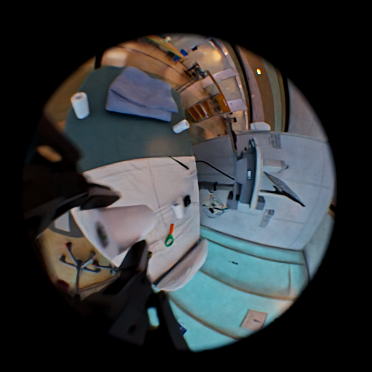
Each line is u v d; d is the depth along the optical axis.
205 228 1.511
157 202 0.301
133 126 0.179
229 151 0.786
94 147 0.112
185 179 0.406
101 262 0.418
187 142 0.386
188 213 0.467
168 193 0.336
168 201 0.341
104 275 0.369
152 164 0.264
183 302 0.279
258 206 0.351
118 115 0.125
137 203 0.242
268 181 0.506
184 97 1.043
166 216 0.343
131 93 0.092
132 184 0.223
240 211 0.911
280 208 0.398
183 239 0.474
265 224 0.595
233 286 0.306
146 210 0.090
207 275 0.591
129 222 0.052
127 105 0.108
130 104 0.112
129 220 0.053
